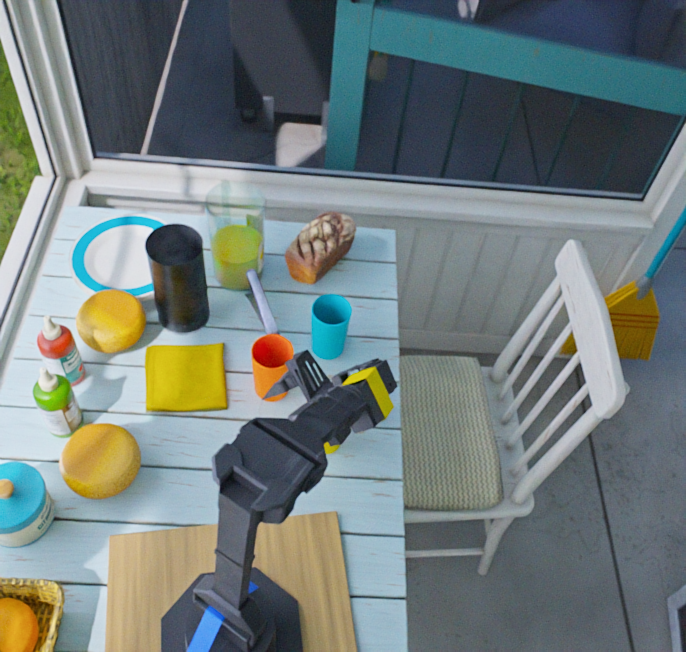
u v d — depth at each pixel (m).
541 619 1.907
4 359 1.508
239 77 2.771
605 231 1.922
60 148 1.760
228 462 0.789
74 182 1.825
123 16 2.395
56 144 1.746
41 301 1.454
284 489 0.778
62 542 1.177
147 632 1.099
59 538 1.181
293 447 0.843
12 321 1.552
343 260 1.587
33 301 1.452
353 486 1.277
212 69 3.174
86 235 1.523
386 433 1.345
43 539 1.177
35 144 1.752
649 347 2.244
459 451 1.593
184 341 1.426
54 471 1.247
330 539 1.208
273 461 0.803
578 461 2.191
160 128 2.917
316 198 1.865
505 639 1.869
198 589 0.976
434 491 1.556
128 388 1.354
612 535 2.061
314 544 1.201
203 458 1.284
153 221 1.562
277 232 1.618
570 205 1.920
